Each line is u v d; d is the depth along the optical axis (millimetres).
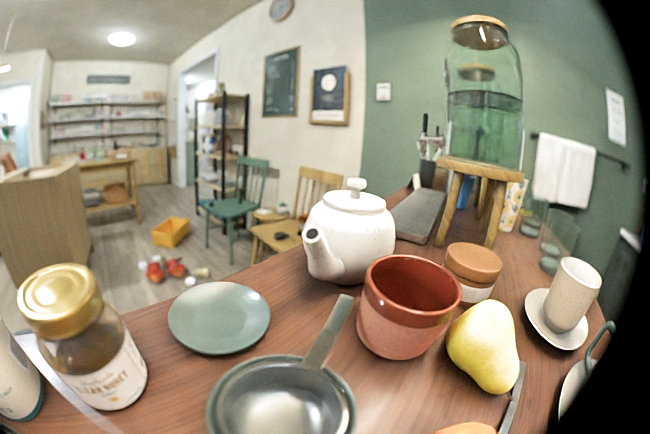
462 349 99
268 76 1980
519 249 270
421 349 123
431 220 410
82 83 2939
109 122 3520
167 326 171
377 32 1192
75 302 73
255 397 109
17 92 2541
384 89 1234
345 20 1335
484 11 647
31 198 814
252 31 2076
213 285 228
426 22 942
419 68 1058
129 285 1320
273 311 210
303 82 1708
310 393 104
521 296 155
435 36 931
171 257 1787
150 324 168
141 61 3625
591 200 312
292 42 1722
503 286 190
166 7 1864
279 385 121
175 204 3164
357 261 220
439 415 69
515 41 569
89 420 50
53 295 70
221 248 2038
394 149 1267
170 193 3703
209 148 2419
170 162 4390
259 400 107
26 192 787
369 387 115
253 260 1556
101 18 1702
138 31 2325
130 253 1736
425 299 177
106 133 3521
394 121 1240
